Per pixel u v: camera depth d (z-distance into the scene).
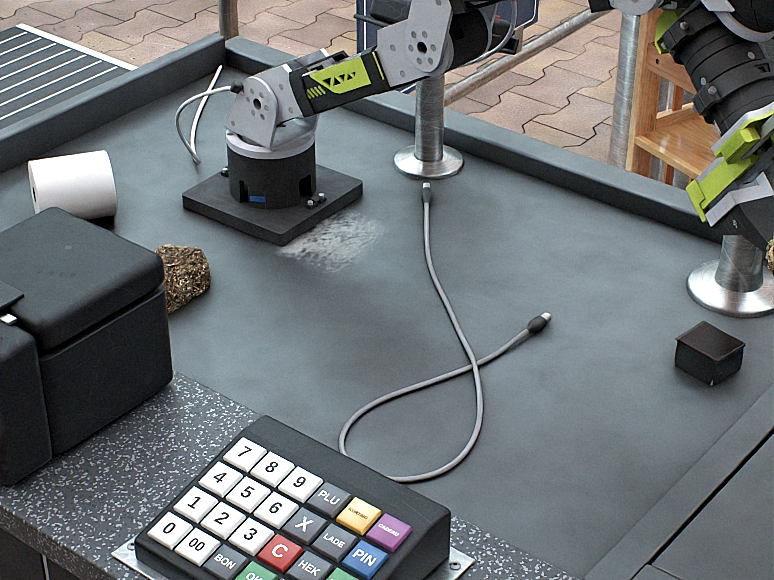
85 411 1.272
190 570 1.130
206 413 1.326
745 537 1.196
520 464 1.288
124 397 1.306
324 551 1.119
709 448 1.286
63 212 1.344
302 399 1.363
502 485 1.265
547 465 1.287
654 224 1.623
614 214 1.641
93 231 1.316
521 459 1.293
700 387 1.379
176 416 1.322
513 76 3.967
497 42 1.666
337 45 4.130
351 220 1.629
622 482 1.268
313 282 1.526
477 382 1.375
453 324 1.464
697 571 1.164
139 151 1.760
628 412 1.348
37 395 1.219
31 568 1.285
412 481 1.266
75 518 1.211
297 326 1.460
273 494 1.165
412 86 2.484
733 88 1.129
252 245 1.585
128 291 1.263
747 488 1.245
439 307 1.488
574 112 3.792
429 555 1.142
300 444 1.208
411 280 1.529
